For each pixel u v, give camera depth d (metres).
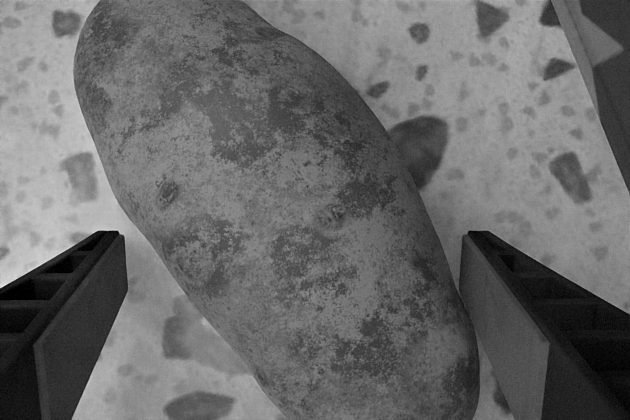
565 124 0.162
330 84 0.134
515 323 0.112
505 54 0.164
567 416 0.094
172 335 0.154
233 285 0.125
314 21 0.164
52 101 0.161
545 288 0.123
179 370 0.153
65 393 0.108
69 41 0.163
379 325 0.123
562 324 0.112
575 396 0.091
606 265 0.158
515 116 0.162
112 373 0.153
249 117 0.126
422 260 0.128
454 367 0.127
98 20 0.137
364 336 0.122
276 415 0.153
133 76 0.130
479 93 0.163
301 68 0.132
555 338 0.099
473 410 0.133
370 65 0.163
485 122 0.162
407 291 0.125
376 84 0.162
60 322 0.106
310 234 0.122
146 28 0.132
